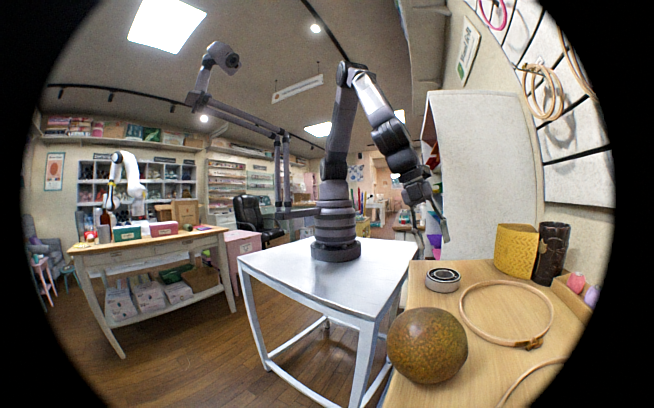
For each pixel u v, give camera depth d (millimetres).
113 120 1324
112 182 725
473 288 210
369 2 710
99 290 734
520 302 115
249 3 670
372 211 5622
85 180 896
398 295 1000
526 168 257
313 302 378
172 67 1091
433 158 644
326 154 623
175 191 2554
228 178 3642
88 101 638
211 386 444
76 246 284
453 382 66
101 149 1223
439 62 844
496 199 321
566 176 103
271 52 1312
